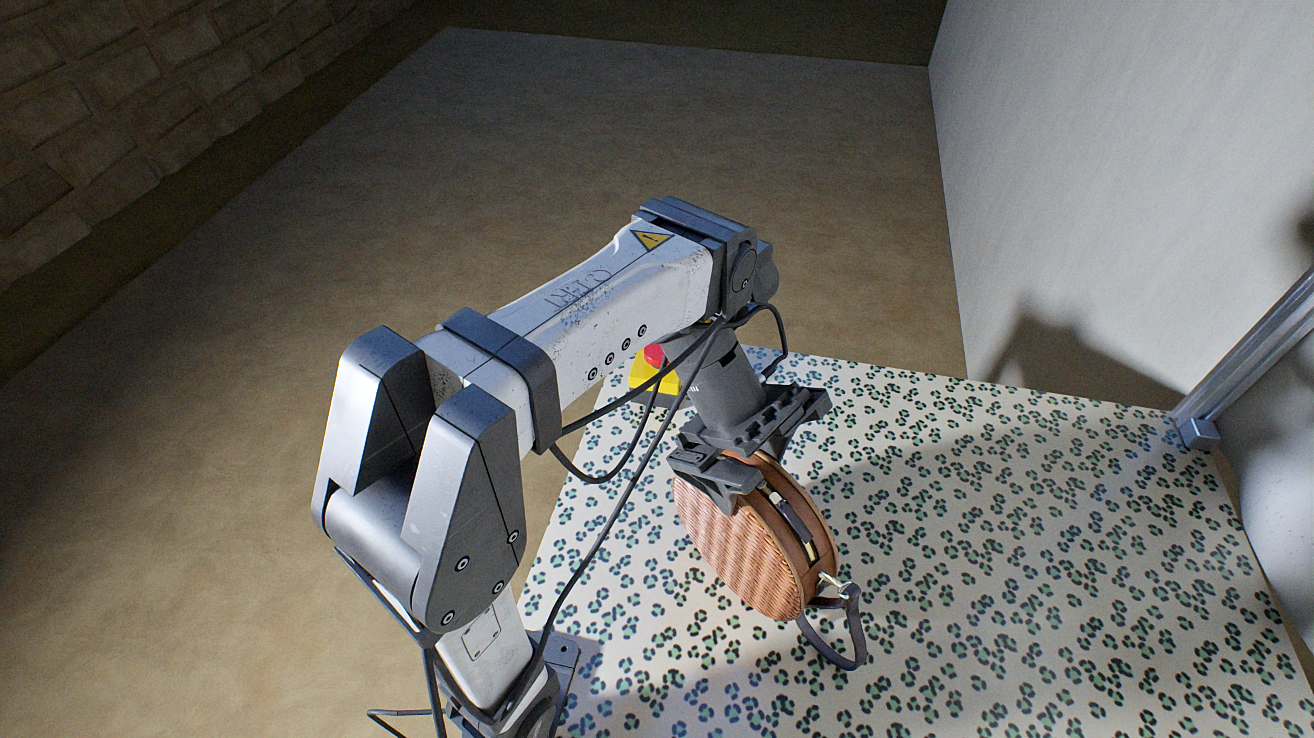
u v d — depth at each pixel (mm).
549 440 328
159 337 2103
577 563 703
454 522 265
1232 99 945
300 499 1681
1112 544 714
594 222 2532
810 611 665
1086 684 615
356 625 1455
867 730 590
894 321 2129
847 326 2116
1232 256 891
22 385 1959
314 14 3492
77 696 1358
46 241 2408
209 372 1995
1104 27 1410
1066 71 1581
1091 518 736
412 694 1357
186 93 2857
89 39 2438
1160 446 804
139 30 2635
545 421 314
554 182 2732
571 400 343
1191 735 585
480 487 269
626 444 811
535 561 705
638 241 389
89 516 1653
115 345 2077
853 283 2266
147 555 1577
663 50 3688
